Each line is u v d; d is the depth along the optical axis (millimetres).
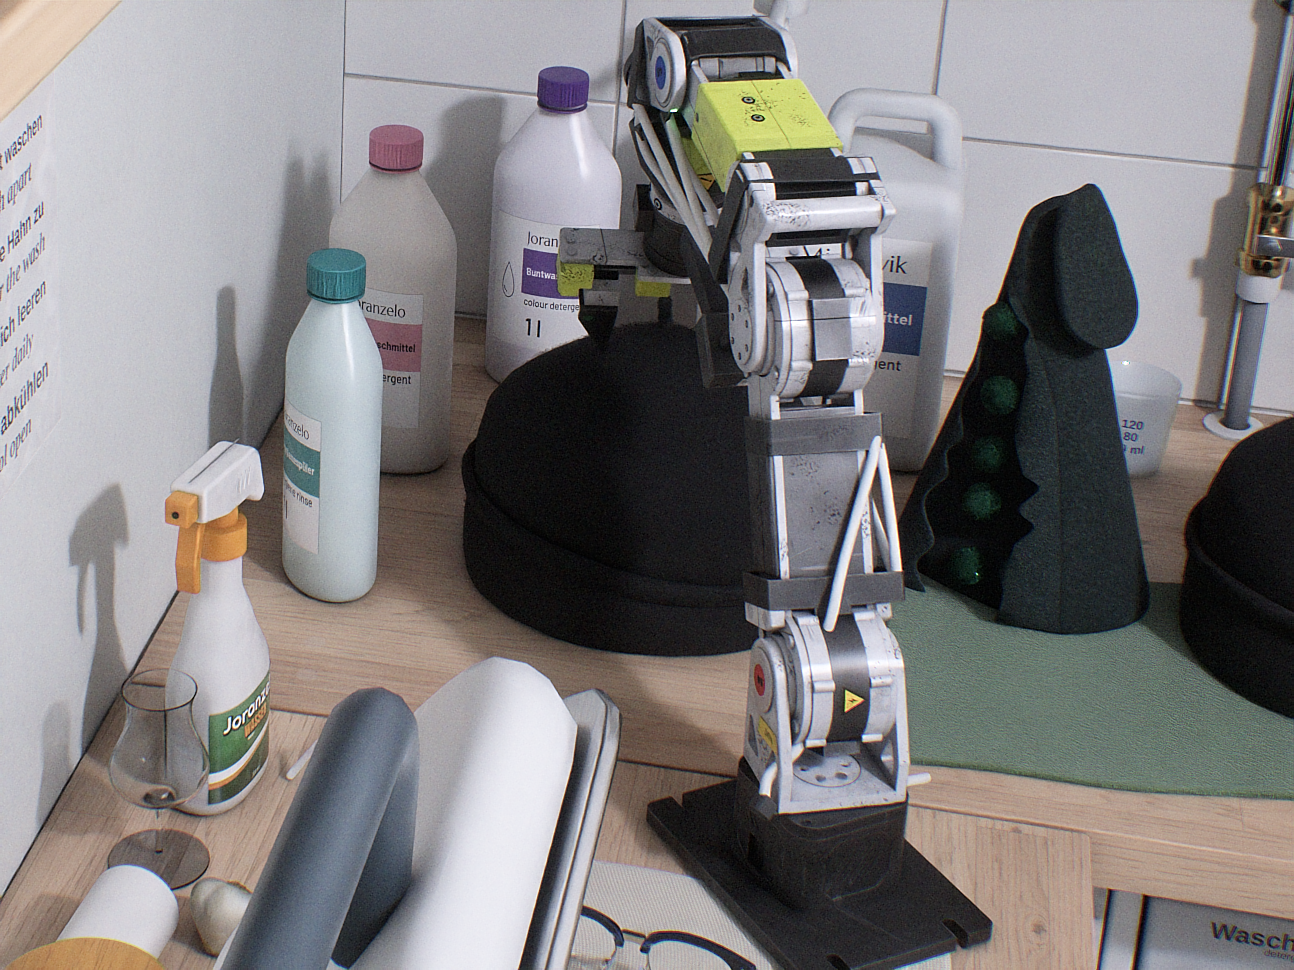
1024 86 2137
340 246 1999
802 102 1614
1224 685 1819
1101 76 2121
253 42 1933
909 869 1601
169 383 1808
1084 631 1868
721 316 1671
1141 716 1781
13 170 1429
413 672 1796
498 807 867
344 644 1824
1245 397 2153
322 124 2191
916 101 2015
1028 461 1837
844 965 1521
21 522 1525
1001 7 2116
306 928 695
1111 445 1860
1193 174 2137
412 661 1808
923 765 1721
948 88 2150
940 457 1893
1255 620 1783
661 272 1777
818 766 1576
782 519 1547
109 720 1732
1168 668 1836
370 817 747
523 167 2111
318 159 2191
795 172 1538
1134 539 1888
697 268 1707
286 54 2038
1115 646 1859
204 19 1793
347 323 1807
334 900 711
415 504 2005
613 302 1800
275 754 1703
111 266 1643
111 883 1497
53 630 1611
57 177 1519
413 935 807
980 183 2174
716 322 1670
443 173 2266
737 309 1556
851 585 1549
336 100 2235
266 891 706
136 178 1675
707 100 1611
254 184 1983
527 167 2109
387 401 2020
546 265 2129
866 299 1534
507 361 2177
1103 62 2117
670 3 2169
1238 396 2153
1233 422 2162
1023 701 1790
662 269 1777
